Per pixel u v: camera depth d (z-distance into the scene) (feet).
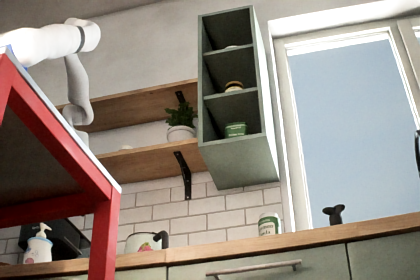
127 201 7.598
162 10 9.930
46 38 4.365
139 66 9.182
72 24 5.368
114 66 9.340
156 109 8.151
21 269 4.909
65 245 6.294
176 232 7.124
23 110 3.054
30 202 4.049
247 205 7.109
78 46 5.081
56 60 9.848
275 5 9.277
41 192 3.958
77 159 3.467
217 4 9.654
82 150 3.566
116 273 4.725
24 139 3.463
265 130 6.505
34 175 3.785
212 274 4.361
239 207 7.121
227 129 6.956
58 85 9.421
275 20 9.075
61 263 4.849
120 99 7.960
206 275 4.371
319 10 8.953
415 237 4.253
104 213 3.765
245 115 7.348
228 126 6.978
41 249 5.178
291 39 9.288
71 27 4.956
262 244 4.502
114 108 8.111
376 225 4.345
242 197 7.198
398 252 4.218
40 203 4.009
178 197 7.437
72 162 3.456
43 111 3.171
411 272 4.092
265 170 7.008
